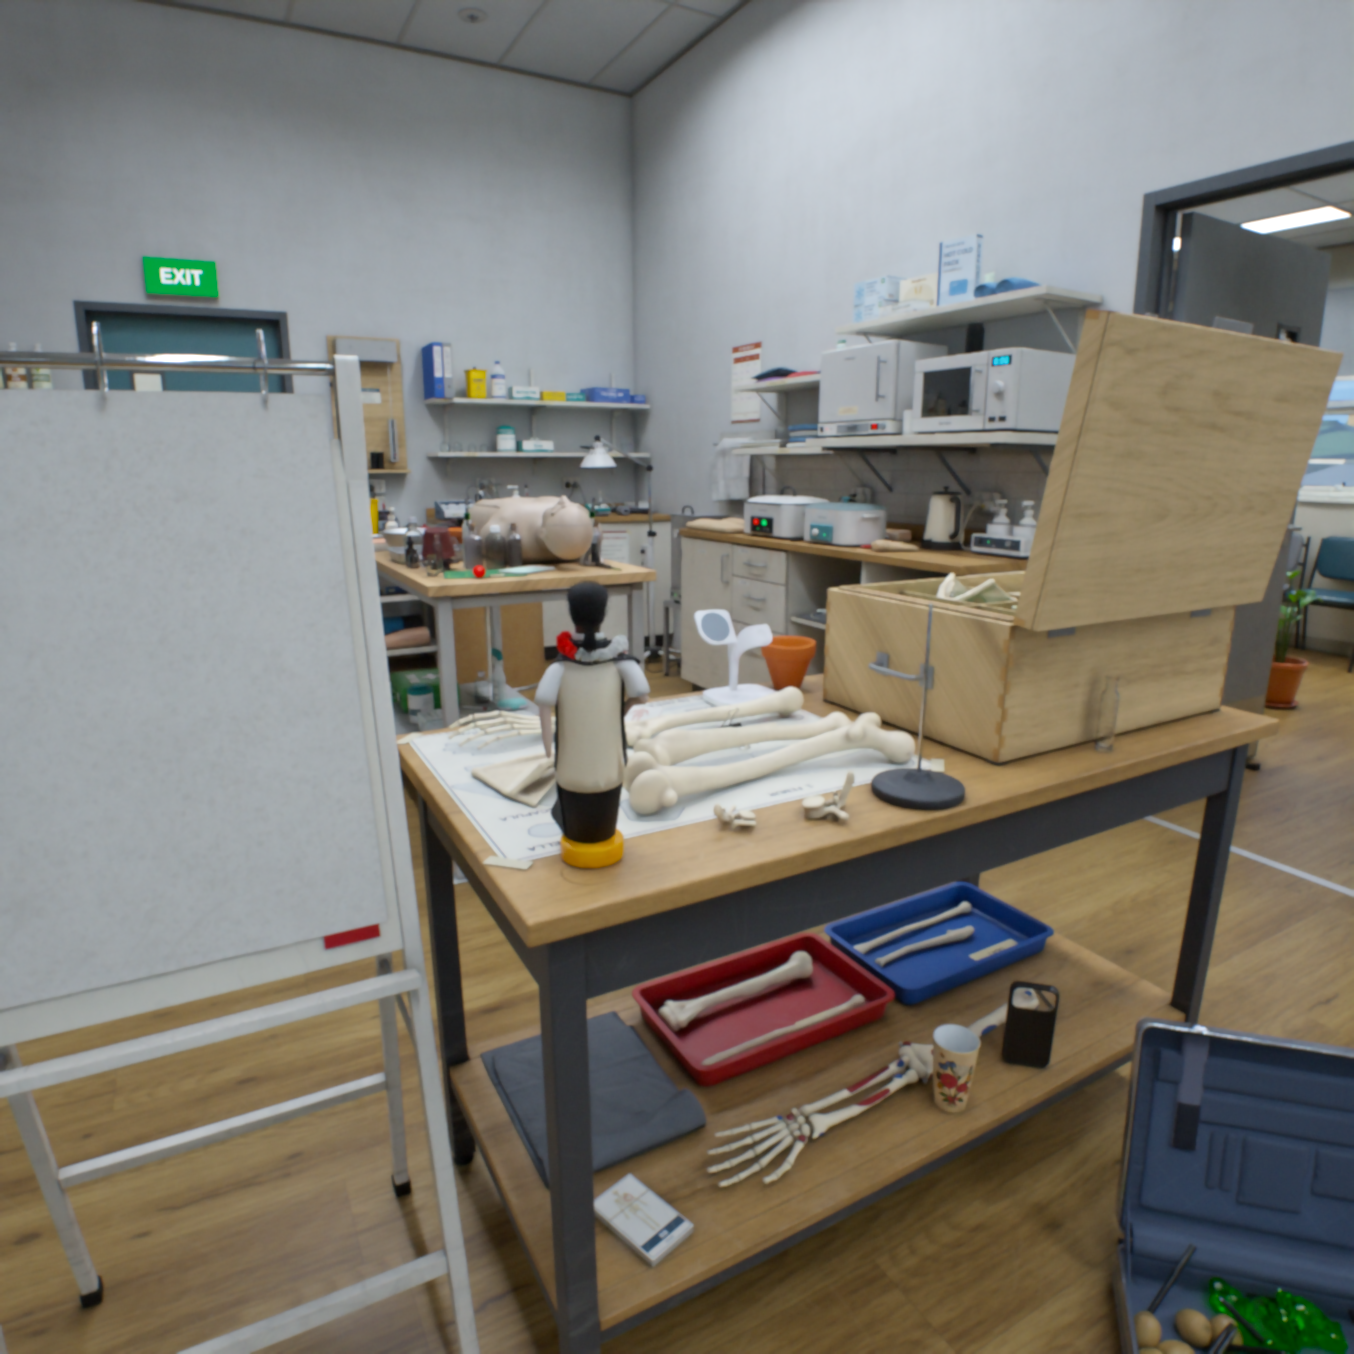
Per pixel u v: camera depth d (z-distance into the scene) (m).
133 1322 1.194
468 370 5.191
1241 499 1.255
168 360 0.841
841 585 3.835
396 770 0.977
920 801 1.054
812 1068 1.443
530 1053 1.471
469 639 4.627
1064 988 1.660
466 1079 1.413
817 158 4.023
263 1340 0.918
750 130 4.446
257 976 0.909
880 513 3.430
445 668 2.409
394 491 5.324
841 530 3.395
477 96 5.051
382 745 0.969
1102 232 2.832
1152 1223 1.285
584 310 5.665
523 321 5.485
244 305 4.704
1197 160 2.527
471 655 4.647
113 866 0.840
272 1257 1.312
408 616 5.277
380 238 4.969
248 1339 0.911
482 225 5.232
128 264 4.395
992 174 3.182
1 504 0.787
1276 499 1.305
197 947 0.878
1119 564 1.163
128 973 0.847
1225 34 2.399
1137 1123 1.300
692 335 5.201
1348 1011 1.912
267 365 0.886
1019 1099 1.364
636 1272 1.065
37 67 4.018
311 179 4.725
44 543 0.805
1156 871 2.617
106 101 4.188
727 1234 1.121
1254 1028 1.863
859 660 1.449
